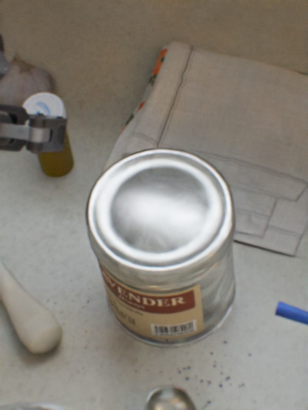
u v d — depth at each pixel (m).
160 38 1.117
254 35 1.109
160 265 0.829
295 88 1.039
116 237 0.845
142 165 0.877
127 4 1.144
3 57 0.715
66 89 1.092
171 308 0.876
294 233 0.982
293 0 1.129
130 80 1.091
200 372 0.924
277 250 0.974
